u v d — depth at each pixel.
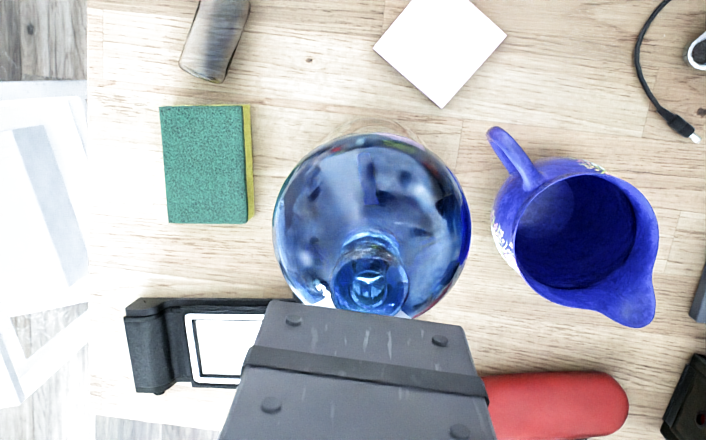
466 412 0.178
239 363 0.547
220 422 0.594
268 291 0.553
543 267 0.490
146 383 0.547
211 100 0.511
